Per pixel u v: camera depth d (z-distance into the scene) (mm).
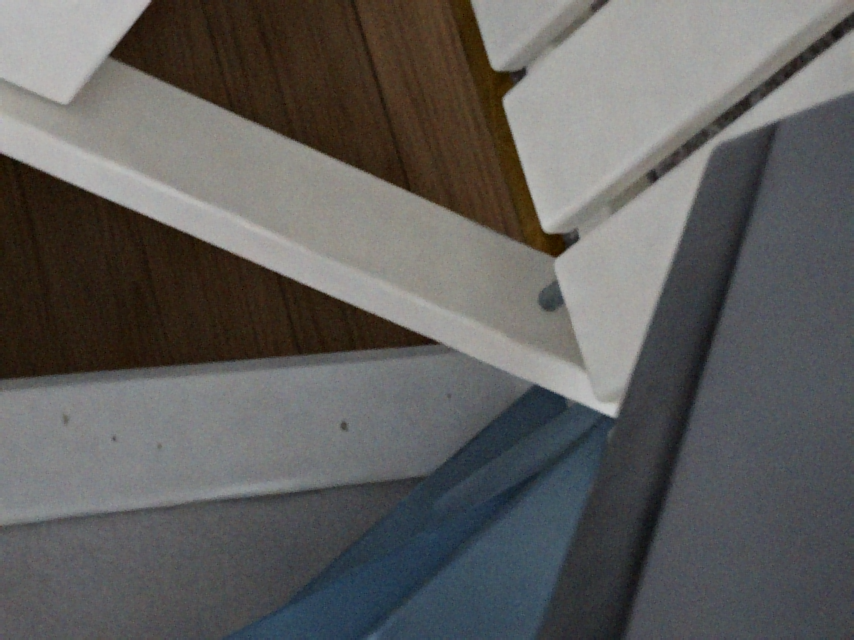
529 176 710
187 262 1858
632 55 665
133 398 1193
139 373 1247
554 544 745
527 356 721
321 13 1662
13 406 1158
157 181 676
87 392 1181
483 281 719
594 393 690
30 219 2109
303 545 1221
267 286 1752
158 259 1900
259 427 1221
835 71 596
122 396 1190
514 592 730
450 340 720
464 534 755
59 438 1163
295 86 1699
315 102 1677
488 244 726
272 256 697
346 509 1243
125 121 679
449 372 1295
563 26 704
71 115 671
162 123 685
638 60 663
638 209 667
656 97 657
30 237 2112
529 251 732
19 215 2129
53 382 1191
